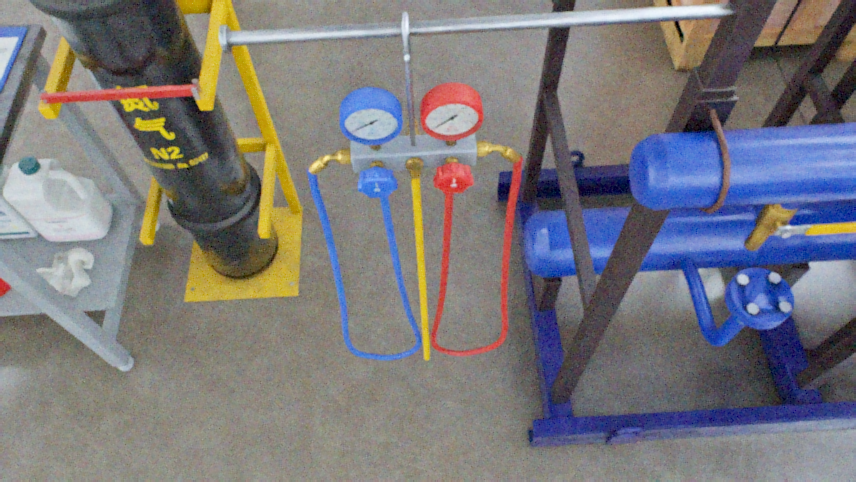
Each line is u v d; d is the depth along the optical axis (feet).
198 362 6.094
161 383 6.000
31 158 5.494
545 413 5.620
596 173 6.645
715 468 5.487
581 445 5.613
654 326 6.151
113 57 3.927
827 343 5.393
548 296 5.659
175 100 4.364
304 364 6.056
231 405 5.877
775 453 5.535
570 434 5.322
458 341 6.129
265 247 6.251
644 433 5.388
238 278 6.517
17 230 6.083
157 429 5.785
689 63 7.694
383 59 8.037
